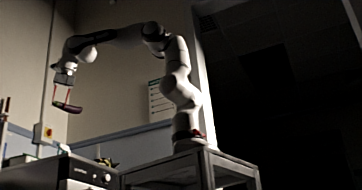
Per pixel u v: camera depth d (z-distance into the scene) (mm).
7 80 2078
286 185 5703
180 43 1537
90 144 2315
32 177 1481
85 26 2843
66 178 1413
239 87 5023
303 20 3745
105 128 2325
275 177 5754
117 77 2466
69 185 1399
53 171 1446
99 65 2591
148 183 1333
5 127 1591
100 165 1635
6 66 2099
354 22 1972
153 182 1359
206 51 4124
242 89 5087
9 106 2040
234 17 3605
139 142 2167
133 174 1219
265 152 5989
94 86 2525
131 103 2318
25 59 2264
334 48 4297
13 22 2250
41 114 2255
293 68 4671
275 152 5919
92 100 2477
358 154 5378
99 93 2476
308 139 5820
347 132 5572
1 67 2061
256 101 5502
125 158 2162
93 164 1587
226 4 2466
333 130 5704
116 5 2787
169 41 1534
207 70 4519
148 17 2580
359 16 1893
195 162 1070
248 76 4725
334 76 4961
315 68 4708
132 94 2346
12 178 1527
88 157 2286
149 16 2580
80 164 1491
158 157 2068
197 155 1074
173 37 1556
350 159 5396
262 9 3529
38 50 2405
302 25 3823
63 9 2816
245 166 1273
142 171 1197
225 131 6008
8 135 1979
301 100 5625
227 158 1175
